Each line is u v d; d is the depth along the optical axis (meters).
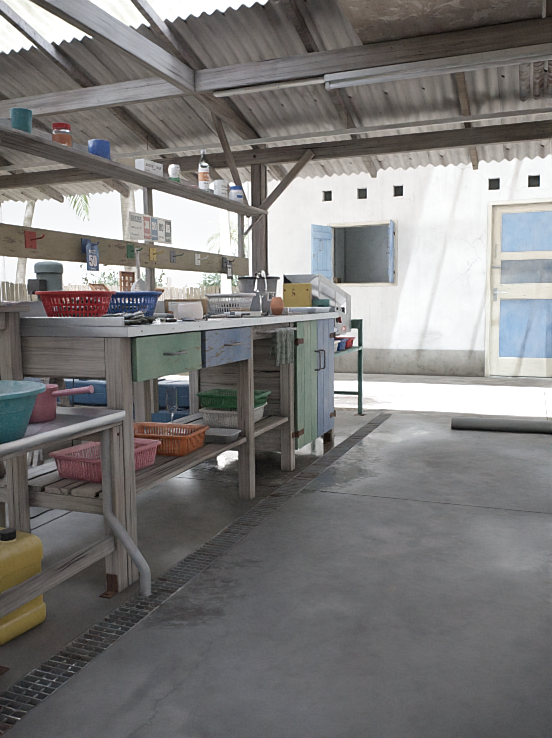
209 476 3.525
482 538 2.564
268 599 2.060
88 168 2.834
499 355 7.916
